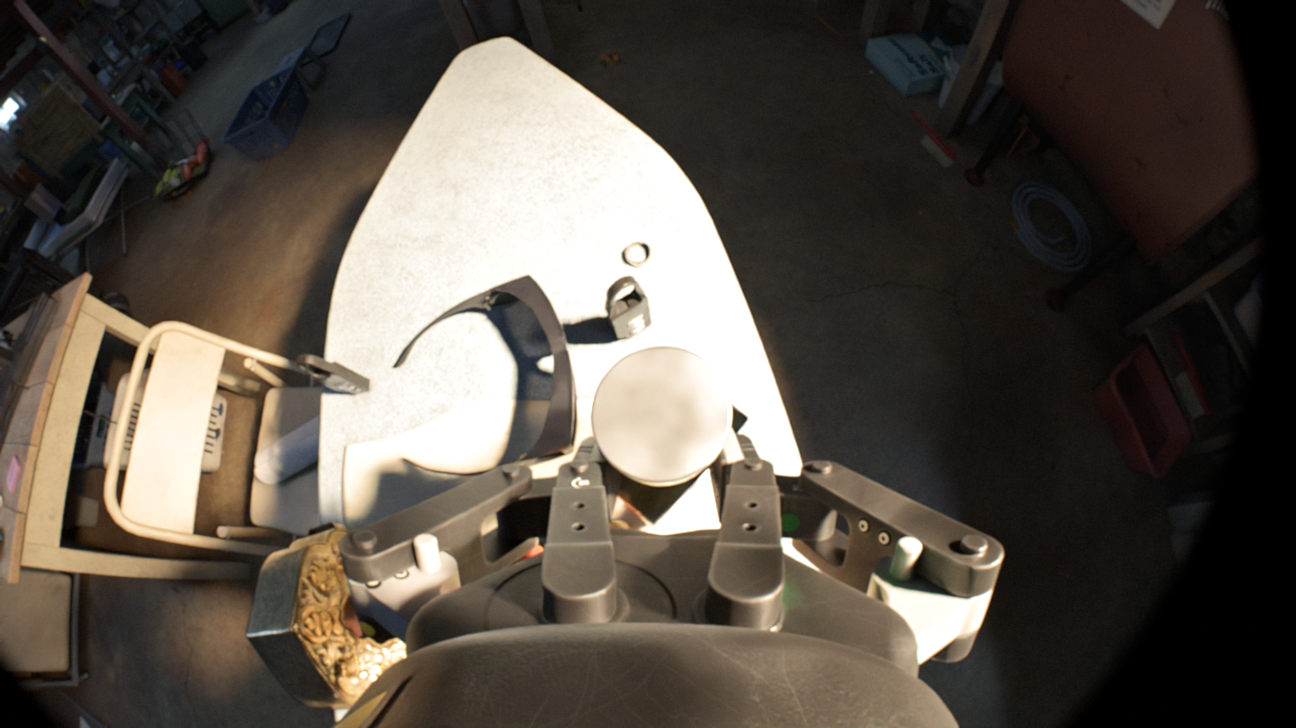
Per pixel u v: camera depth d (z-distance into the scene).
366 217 0.456
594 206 0.388
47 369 0.615
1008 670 0.419
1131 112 0.450
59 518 0.510
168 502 0.540
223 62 4.172
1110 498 0.513
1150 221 0.460
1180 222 0.371
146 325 1.843
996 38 0.897
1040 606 0.472
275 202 2.045
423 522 0.083
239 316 1.659
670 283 0.331
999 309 0.930
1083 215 0.947
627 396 0.118
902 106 1.426
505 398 0.311
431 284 0.384
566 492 0.090
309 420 0.828
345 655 0.147
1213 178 0.276
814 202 1.305
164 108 4.182
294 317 1.569
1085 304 0.812
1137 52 0.392
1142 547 0.387
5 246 2.860
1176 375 0.498
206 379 0.712
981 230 1.073
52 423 0.591
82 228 2.050
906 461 0.828
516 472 0.110
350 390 0.325
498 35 1.961
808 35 1.781
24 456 0.480
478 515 0.092
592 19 2.222
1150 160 0.427
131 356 1.743
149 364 1.665
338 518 0.280
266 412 0.862
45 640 0.630
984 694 0.412
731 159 1.480
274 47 3.658
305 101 2.532
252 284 1.748
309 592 0.156
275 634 0.129
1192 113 0.298
